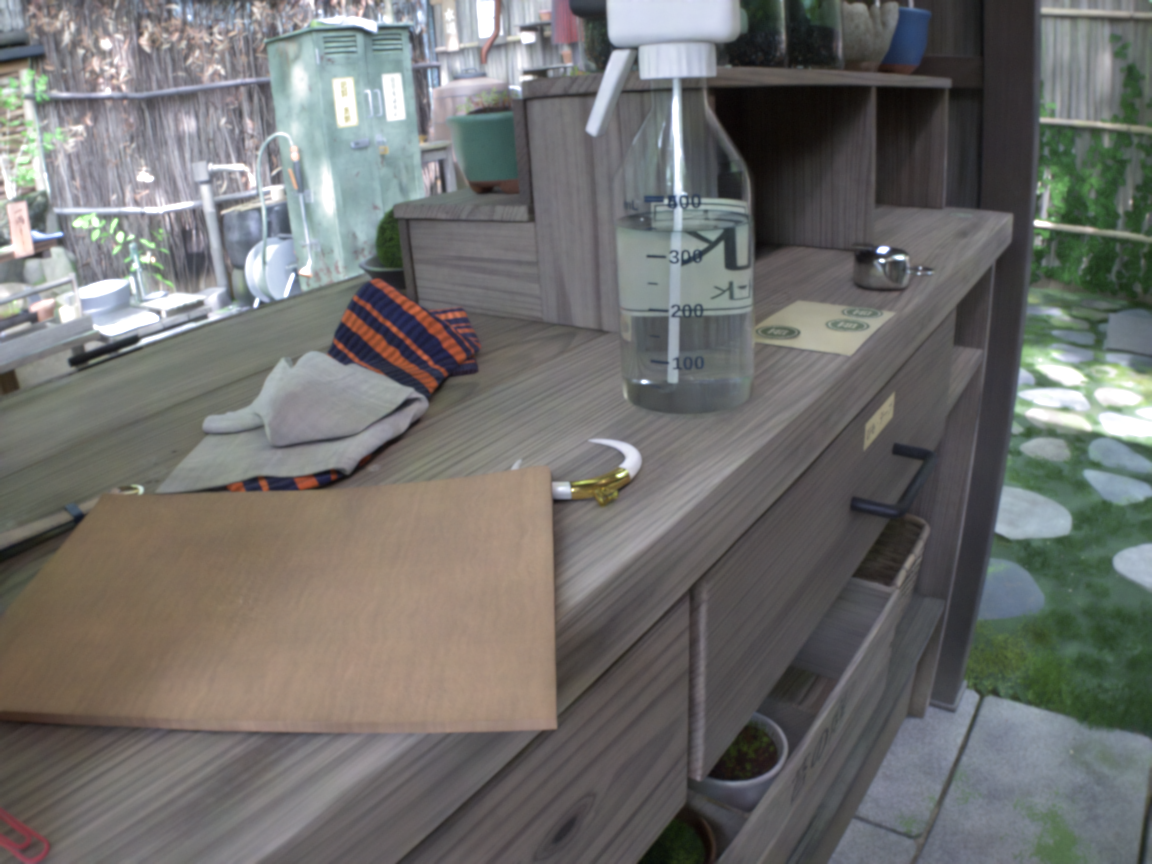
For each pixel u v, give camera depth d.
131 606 0.272
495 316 0.621
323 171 3.651
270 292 4.152
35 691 0.227
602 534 0.315
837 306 0.583
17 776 0.201
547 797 0.290
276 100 3.680
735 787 0.807
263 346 0.599
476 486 0.341
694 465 0.364
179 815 0.192
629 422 0.414
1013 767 1.166
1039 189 3.675
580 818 0.314
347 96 3.596
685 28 0.350
